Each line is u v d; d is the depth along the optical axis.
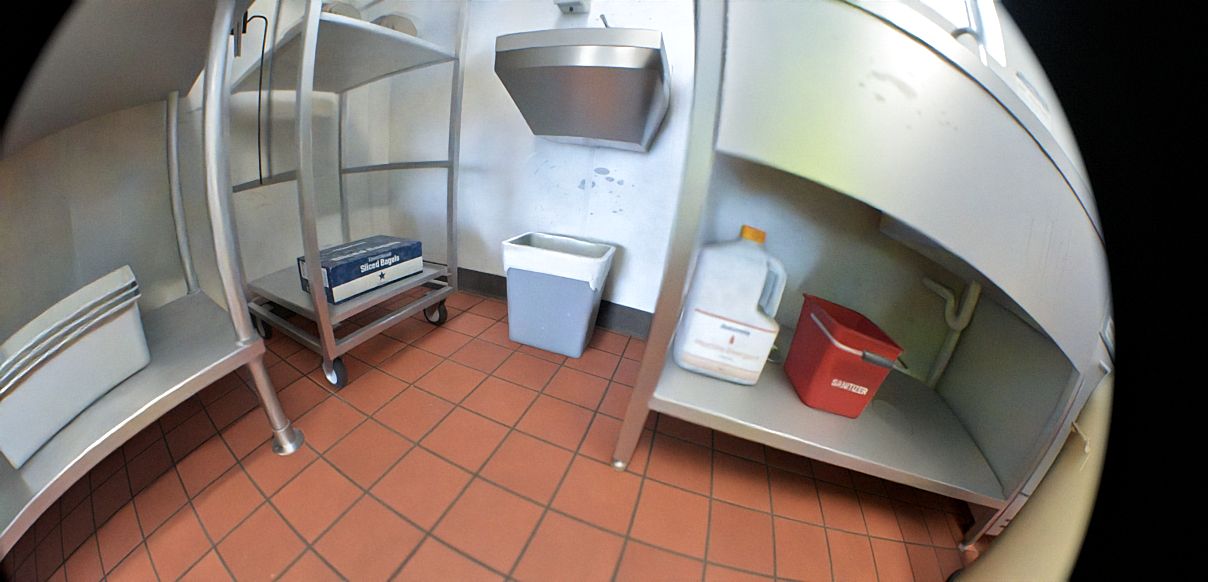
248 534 0.383
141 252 0.471
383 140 1.211
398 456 0.611
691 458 0.666
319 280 0.578
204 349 0.413
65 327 0.149
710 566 0.442
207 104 0.236
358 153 1.124
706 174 0.354
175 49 0.188
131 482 0.337
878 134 0.204
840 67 0.190
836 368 0.453
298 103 0.391
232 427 0.577
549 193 1.074
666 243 0.985
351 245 0.883
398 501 0.522
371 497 0.518
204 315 0.523
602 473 0.625
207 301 0.590
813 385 0.495
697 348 0.569
